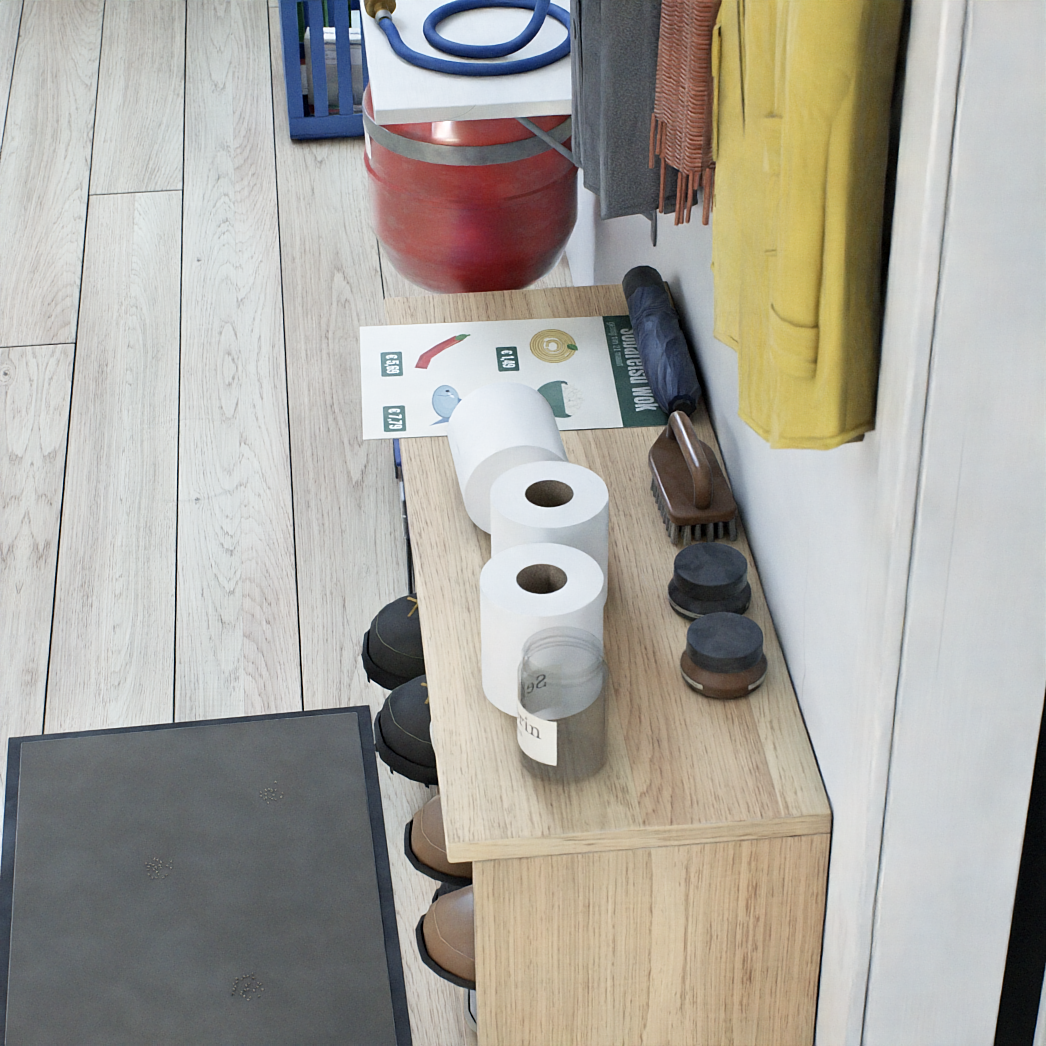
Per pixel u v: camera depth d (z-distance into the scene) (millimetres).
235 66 4142
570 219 3118
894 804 1713
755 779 1937
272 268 3574
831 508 1841
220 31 4260
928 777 1702
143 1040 2339
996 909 1784
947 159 1432
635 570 2166
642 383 2417
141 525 3047
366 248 3620
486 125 2962
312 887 2508
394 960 2428
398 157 3014
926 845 1739
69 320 3456
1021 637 1638
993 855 1752
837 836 1903
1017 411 1532
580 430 2352
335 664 2816
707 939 1970
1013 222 1454
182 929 2461
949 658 1642
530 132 2983
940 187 1442
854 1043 1859
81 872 2529
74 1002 2381
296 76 3834
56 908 2487
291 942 2444
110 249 3626
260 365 3353
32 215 3713
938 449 1543
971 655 1643
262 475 3134
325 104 3867
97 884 2515
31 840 2570
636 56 2165
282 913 2478
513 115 2515
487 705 2016
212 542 3015
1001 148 1424
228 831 2578
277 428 3224
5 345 3402
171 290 3525
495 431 2174
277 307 3481
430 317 2528
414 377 2431
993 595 1615
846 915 1819
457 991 2396
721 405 2310
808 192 1518
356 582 2945
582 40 2276
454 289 3106
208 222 3691
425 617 2113
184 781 2644
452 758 1962
